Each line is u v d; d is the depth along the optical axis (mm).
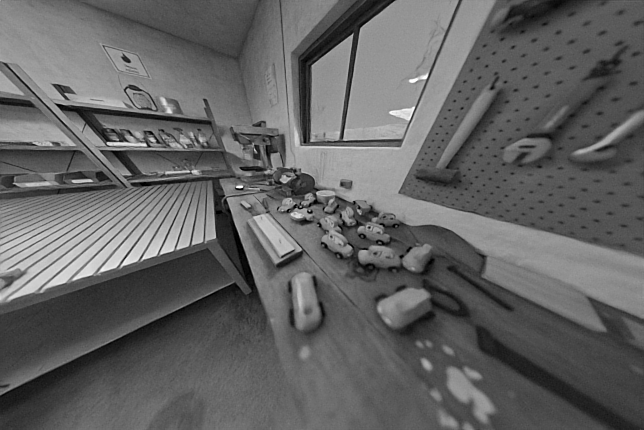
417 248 401
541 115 272
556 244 322
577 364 206
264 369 614
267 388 566
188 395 545
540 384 186
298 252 385
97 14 932
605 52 215
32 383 562
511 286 309
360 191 740
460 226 453
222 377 590
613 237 258
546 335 238
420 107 427
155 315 652
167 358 638
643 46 197
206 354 654
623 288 278
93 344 553
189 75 1292
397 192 581
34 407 512
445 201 442
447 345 223
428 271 359
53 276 376
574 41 228
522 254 368
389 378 189
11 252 450
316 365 198
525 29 256
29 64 892
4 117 929
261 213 646
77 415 499
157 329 737
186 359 637
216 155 1739
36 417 494
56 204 799
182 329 740
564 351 220
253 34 1036
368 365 200
